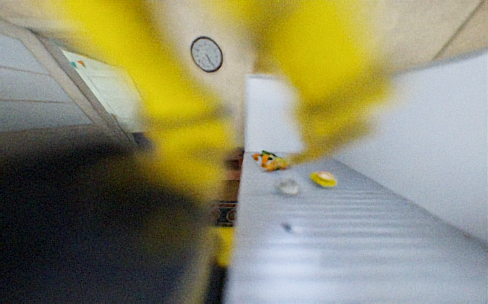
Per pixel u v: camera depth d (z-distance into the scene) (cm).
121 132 5.1
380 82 9.3
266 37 7.3
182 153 12.3
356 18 6.6
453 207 41.1
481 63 37.0
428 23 86.9
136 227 13.7
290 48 7.8
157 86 12.0
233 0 6.3
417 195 49.8
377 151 65.8
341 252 32.4
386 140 61.7
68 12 7.7
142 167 6.0
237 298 24.6
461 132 40.1
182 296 6.0
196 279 7.6
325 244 34.3
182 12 84.1
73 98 113.5
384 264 30.1
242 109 129.0
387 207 48.4
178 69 12.3
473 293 25.6
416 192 50.2
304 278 27.8
